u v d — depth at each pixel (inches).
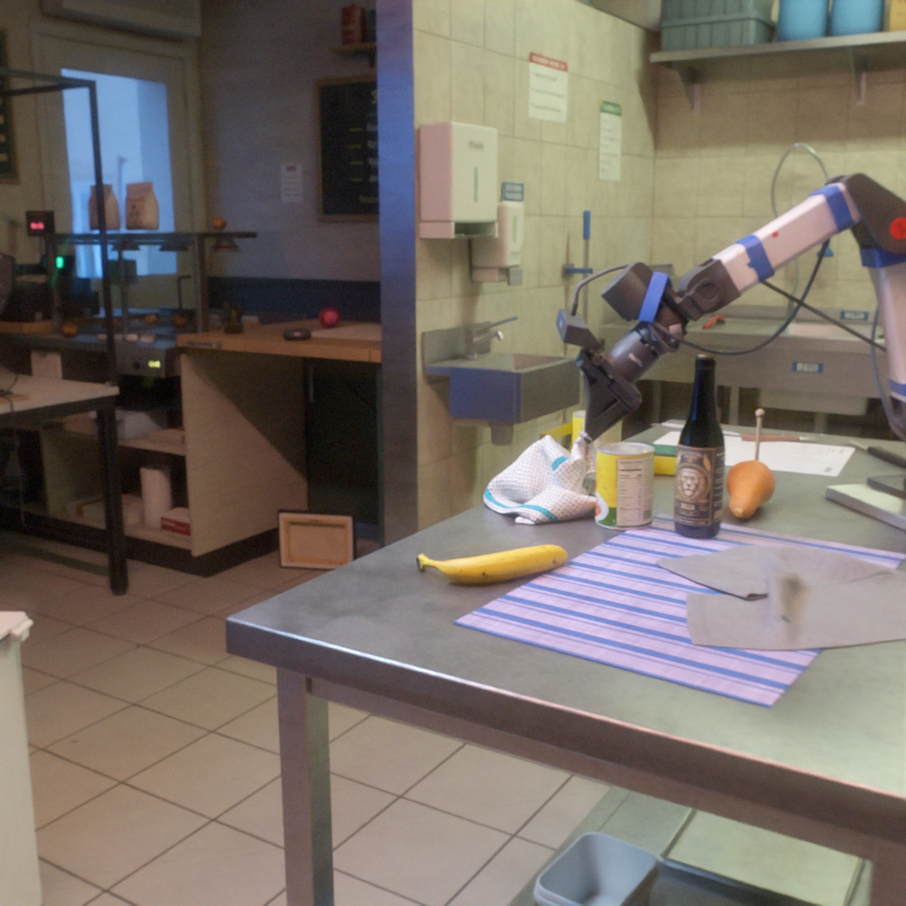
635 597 43.33
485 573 44.66
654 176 178.55
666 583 45.02
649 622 40.59
